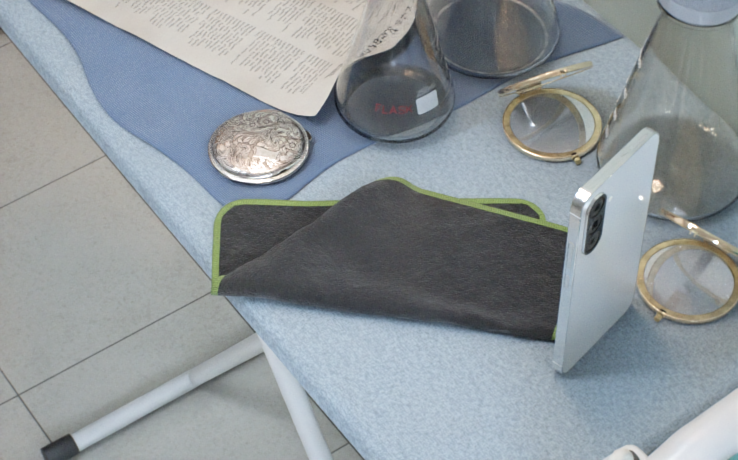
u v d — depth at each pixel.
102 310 2.214
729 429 0.865
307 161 1.170
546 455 1.009
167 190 1.156
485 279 1.095
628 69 1.230
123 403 2.115
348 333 1.072
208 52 1.245
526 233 1.121
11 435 2.083
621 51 1.242
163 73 1.232
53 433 2.085
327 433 2.082
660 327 1.072
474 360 1.057
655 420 1.024
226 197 1.149
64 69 1.238
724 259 1.103
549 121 1.189
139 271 2.258
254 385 2.132
